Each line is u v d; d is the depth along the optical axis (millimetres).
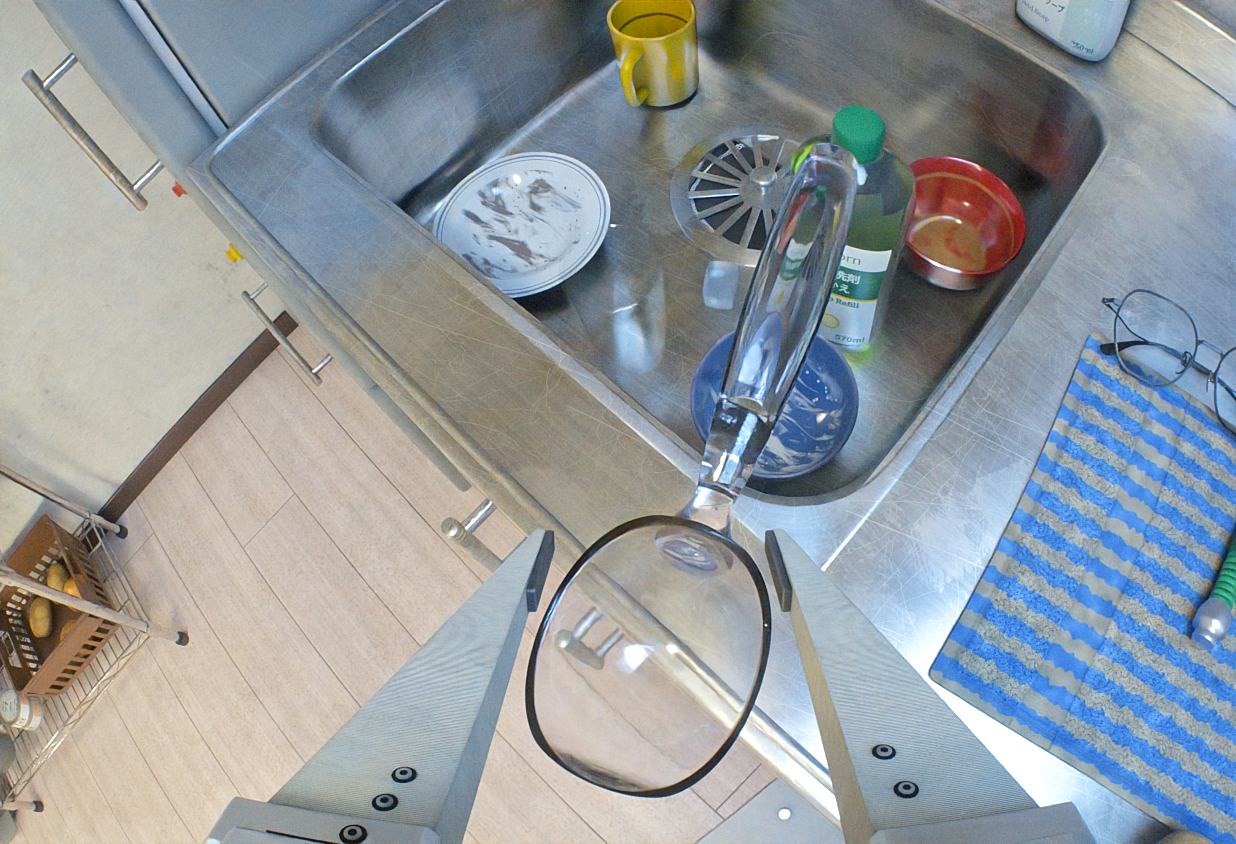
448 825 96
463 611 151
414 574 1289
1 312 988
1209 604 282
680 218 657
